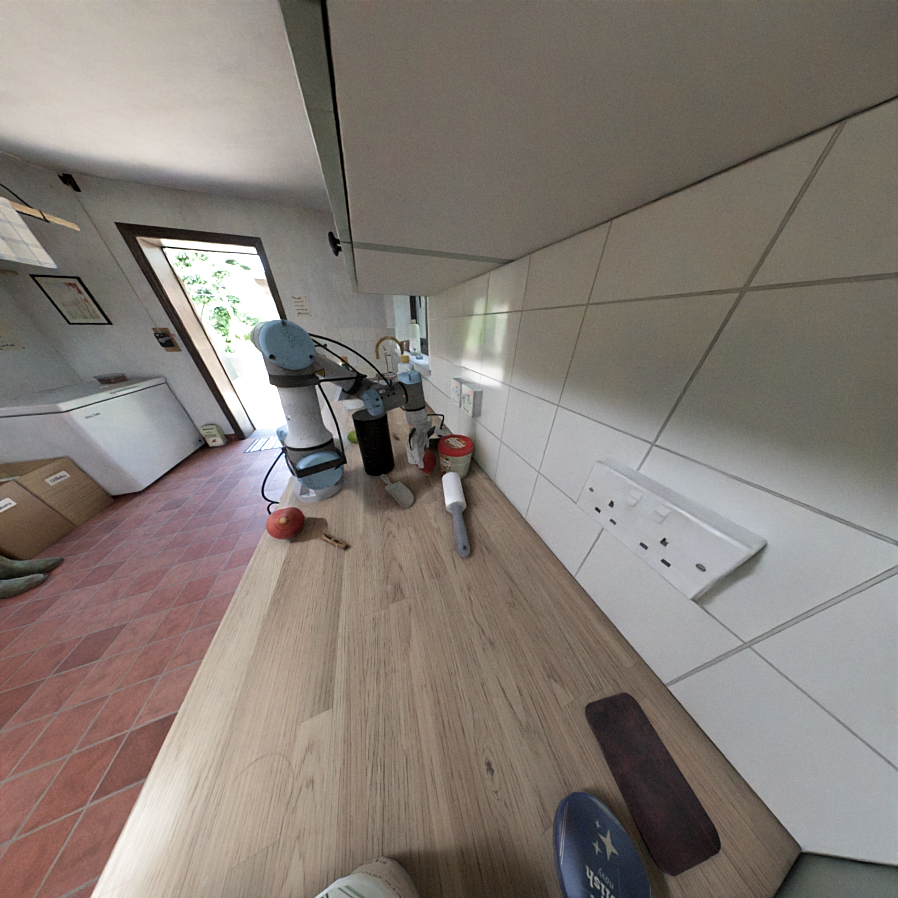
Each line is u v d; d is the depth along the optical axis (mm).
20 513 1351
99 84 997
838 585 158
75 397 1594
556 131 142
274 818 207
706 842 197
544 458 427
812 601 169
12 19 786
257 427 3140
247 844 197
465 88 117
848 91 117
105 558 1374
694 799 215
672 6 87
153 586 1227
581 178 187
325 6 93
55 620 1084
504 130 142
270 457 2430
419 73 110
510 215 250
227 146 1340
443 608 361
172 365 2253
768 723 202
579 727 255
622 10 88
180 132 1244
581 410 332
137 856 192
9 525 1306
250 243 2023
